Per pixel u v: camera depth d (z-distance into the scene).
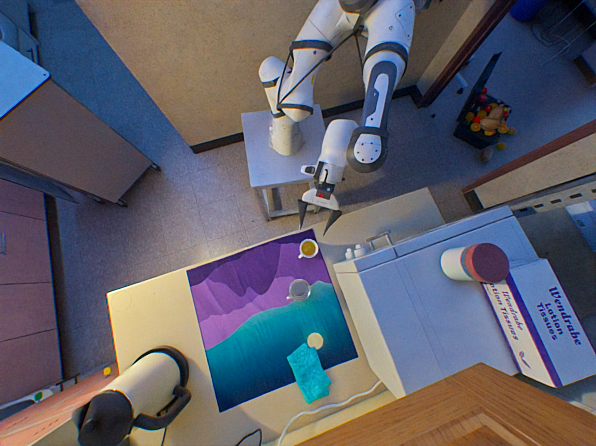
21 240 1.391
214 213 1.751
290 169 1.079
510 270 0.469
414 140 1.974
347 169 1.883
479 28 1.383
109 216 1.713
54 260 1.623
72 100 1.098
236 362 0.710
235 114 1.611
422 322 0.505
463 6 1.397
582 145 1.124
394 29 0.513
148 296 0.746
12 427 0.675
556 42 2.313
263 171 1.071
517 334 0.469
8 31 1.747
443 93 2.106
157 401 0.567
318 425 0.660
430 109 2.058
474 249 0.447
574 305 0.742
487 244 0.450
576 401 0.478
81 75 1.996
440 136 1.994
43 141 1.091
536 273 0.469
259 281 0.770
